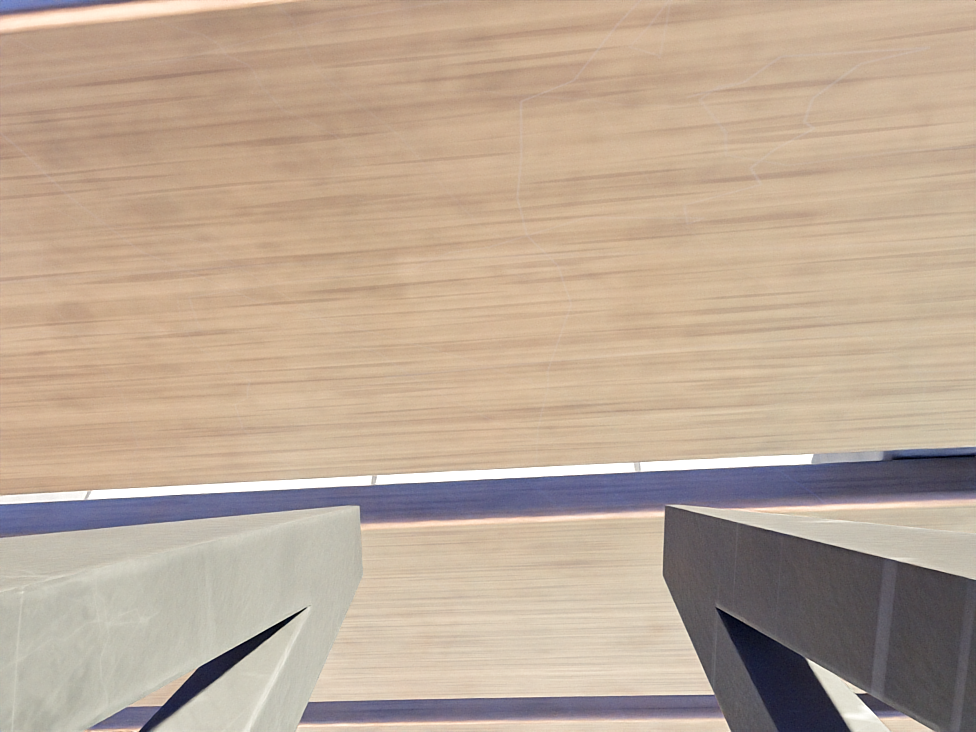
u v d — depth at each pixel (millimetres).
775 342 151
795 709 66
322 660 84
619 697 290
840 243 135
